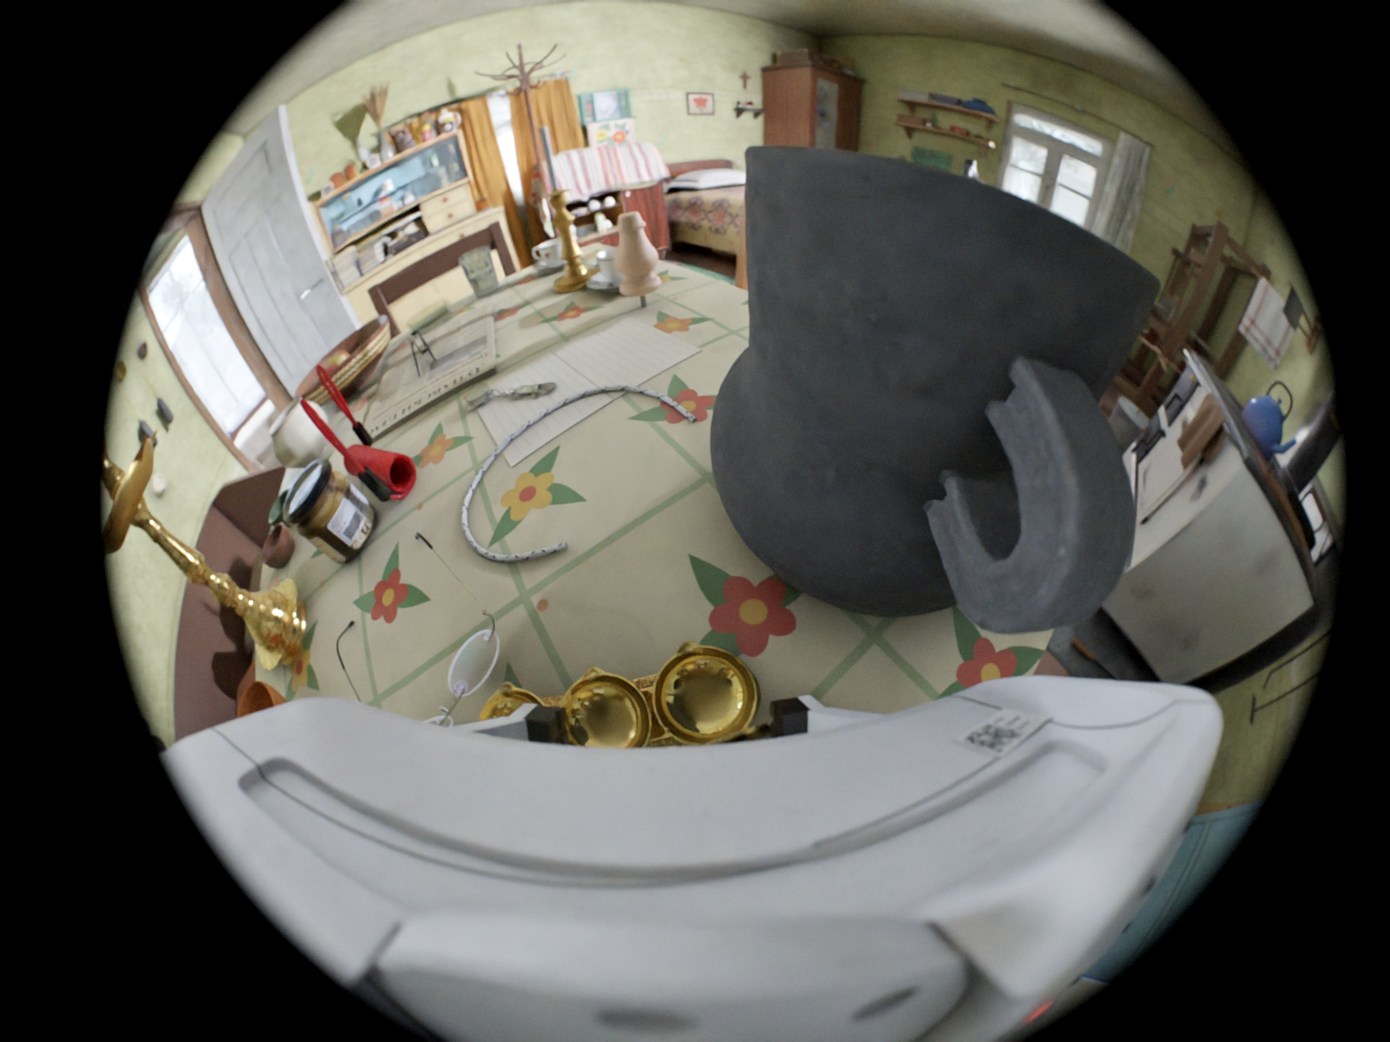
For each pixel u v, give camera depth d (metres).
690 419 0.275
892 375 0.083
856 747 0.058
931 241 0.054
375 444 0.298
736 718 0.137
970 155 1.827
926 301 0.064
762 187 0.077
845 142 2.438
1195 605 0.378
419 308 1.585
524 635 0.180
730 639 0.179
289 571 0.195
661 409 0.289
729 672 0.150
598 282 0.470
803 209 0.068
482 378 0.345
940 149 1.996
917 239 0.055
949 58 1.145
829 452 0.117
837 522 0.124
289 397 0.996
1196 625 0.373
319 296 0.755
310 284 0.688
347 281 1.122
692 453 0.258
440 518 0.231
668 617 0.187
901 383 0.083
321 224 0.800
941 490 0.103
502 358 0.371
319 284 0.700
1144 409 1.331
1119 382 1.440
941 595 0.126
